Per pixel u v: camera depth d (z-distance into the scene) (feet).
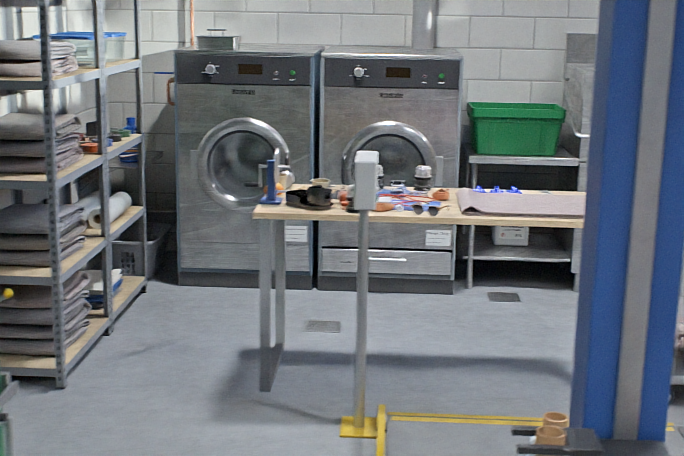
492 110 20.803
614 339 8.446
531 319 19.343
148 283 21.291
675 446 13.571
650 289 8.333
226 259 20.885
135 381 15.899
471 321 19.159
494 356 17.300
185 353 17.179
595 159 8.414
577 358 8.951
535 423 14.225
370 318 19.230
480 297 20.713
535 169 23.105
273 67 19.926
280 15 22.647
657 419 8.583
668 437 13.848
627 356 8.422
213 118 20.233
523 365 16.898
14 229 15.506
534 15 22.340
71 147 16.237
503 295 20.838
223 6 22.672
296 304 20.022
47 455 13.307
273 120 20.175
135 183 23.702
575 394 8.996
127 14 22.831
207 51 19.935
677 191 8.139
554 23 22.355
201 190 20.579
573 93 21.305
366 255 13.685
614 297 8.365
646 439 8.629
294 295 20.622
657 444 8.472
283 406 15.033
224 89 20.090
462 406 15.150
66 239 16.086
